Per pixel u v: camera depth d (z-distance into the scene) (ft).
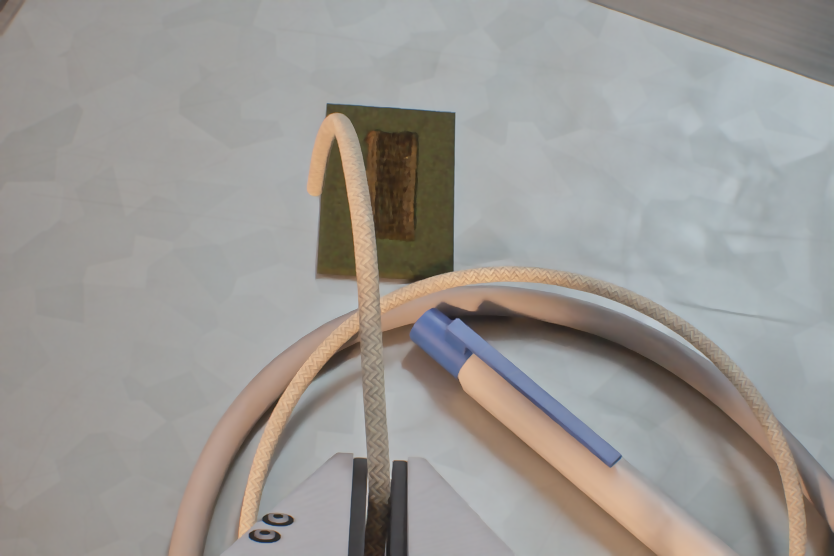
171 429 1.240
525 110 1.399
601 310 1.292
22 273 1.292
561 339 1.300
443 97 1.399
